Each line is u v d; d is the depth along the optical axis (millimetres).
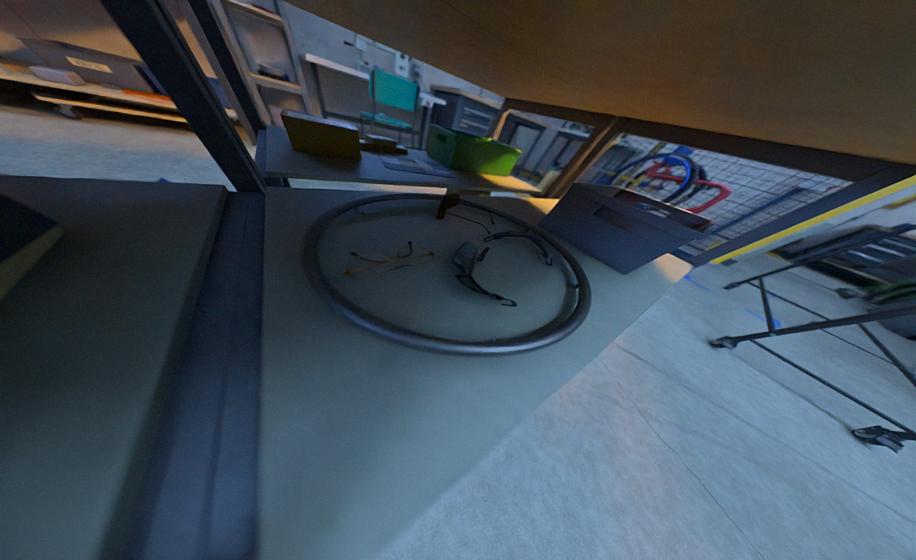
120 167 914
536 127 2601
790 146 486
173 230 255
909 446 741
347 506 121
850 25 169
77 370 139
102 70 1136
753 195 1692
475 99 1954
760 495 496
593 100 624
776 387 818
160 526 110
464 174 912
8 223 166
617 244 464
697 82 333
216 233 289
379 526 118
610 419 553
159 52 238
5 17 1101
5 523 94
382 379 180
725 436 596
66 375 136
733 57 249
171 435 136
